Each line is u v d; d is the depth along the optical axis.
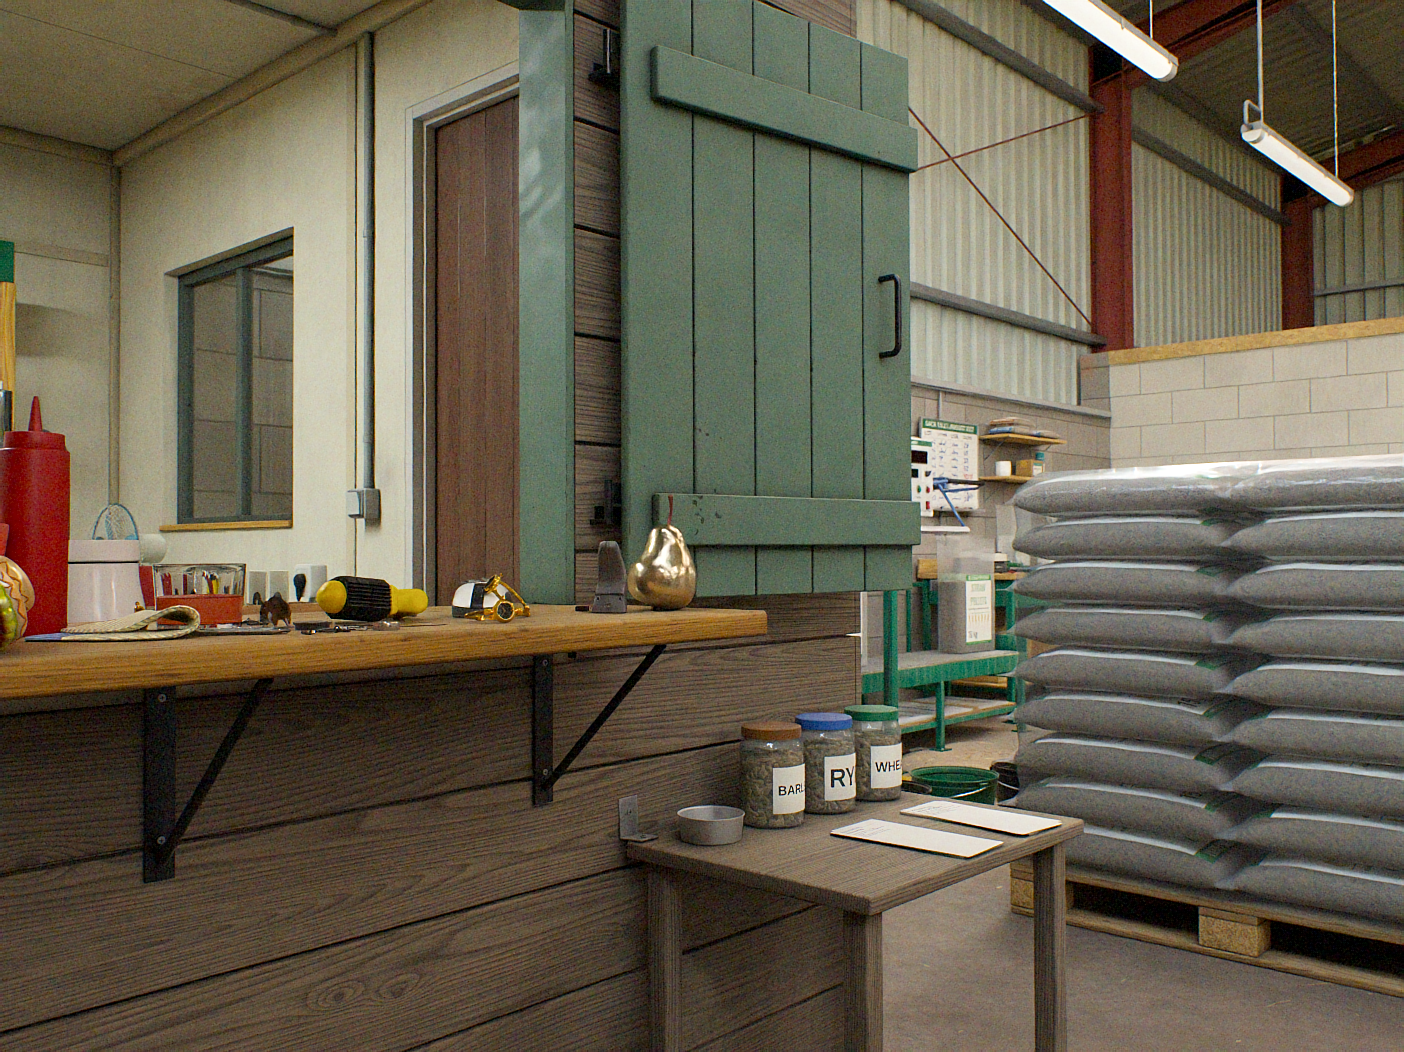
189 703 1.230
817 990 1.979
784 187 1.788
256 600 1.495
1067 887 3.397
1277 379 8.931
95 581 1.306
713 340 1.696
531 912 1.548
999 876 3.832
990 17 9.092
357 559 2.992
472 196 2.787
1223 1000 2.774
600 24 1.677
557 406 1.618
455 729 1.467
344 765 1.357
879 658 6.492
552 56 1.634
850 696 2.060
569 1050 1.590
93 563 1.307
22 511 1.034
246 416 3.517
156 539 3.464
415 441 2.844
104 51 3.190
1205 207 12.281
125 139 3.870
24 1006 1.113
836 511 1.818
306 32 3.079
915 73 8.320
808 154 1.821
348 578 1.206
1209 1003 2.756
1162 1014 2.692
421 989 1.426
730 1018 1.823
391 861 1.399
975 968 2.993
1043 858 1.751
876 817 1.784
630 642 1.269
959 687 7.439
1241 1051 2.493
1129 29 4.765
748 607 1.870
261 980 1.281
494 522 2.717
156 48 3.173
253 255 3.468
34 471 1.037
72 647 0.923
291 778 1.310
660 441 1.634
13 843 1.109
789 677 1.940
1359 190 13.620
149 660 0.906
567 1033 1.588
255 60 3.253
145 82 3.402
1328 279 13.795
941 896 3.614
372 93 2.972
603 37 1.623
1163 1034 2.582
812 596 1.988
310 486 3.149
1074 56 10.112
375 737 1.386
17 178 3.789
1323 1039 2.552
